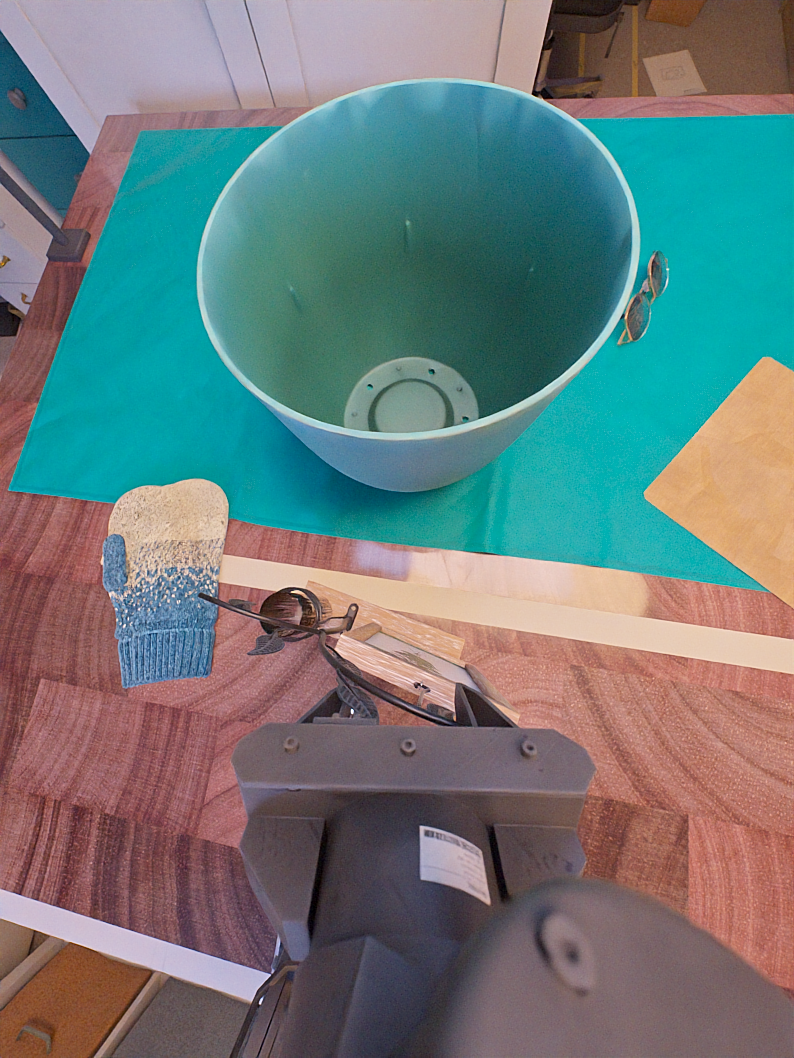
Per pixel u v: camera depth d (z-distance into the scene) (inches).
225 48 24.30
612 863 13.73
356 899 3.55
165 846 15.52
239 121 24.33
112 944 15.06
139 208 23.58
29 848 16.09
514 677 15.44
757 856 13.30
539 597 16.00
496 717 6.29
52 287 23.00
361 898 3.53
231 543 18.08
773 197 18.82
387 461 9.77
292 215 12.09
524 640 15.71
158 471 19.33
